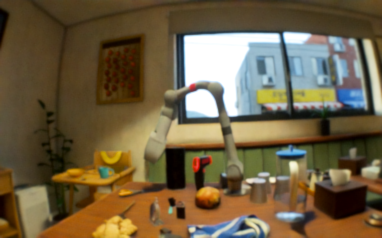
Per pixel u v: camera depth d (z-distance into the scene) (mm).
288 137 1424
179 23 1525
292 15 1432
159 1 1568
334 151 1254
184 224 505
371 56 1403
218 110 801
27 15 1184
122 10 1641
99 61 1623
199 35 1752
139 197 747
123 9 1628
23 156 1208
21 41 1166
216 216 550
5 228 757
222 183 826
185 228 479
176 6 1612
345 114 1499
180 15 1531
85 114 1622
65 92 1668
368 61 1460
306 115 1547
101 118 1600
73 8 1465
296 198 409
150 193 807
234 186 741
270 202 617
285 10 1441
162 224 504
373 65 1393
